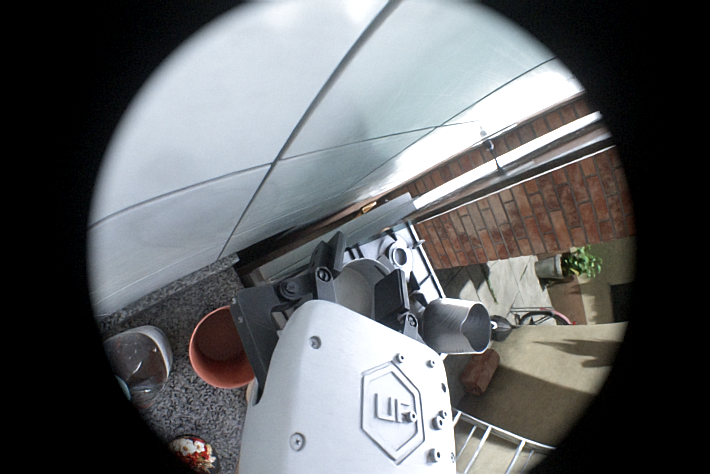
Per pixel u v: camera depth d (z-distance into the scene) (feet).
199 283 1.292
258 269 1.436
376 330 0.390
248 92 0.170
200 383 1.196
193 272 1.072
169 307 1.182
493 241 4.134
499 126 1.461
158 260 0.505
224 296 1.359
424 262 2.604
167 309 1.174
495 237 4.077
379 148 0.578
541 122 2.887
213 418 1.192
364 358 0.341
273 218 0.807
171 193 0.262
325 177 0.600
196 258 0.759
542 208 3.355
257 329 0.339
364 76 0.229
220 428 1.200
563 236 3.296
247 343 0.337
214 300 1.324
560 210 3.188
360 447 0.258
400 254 2.377
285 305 0.408
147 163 0.179
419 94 0.345
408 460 0.282
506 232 3.900
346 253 2.020
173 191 0.264
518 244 3.855
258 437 0.243
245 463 0.241
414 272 2.481
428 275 2.605
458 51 0.254
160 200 0.256
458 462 5.186
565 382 5.592
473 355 7.628
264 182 0.410
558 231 3.320
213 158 0.237
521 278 11.182
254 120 0.212
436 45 0.224
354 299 1.827
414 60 0.238
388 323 0.570
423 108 0.422
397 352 0.390
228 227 0.581
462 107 0.541
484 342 2.102
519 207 3.590
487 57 0.302
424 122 0.527
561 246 3.371
